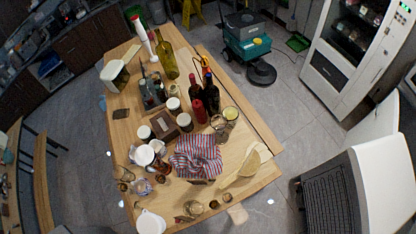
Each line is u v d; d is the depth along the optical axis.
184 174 0.757
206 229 1.215
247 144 0.835
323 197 0.786
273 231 1.151
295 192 1.267
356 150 0.590
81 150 1.672
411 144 0.813
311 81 1.738
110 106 1.037
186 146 0.847
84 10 1.803
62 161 1.591
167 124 0.839
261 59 2.195
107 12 1.937
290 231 1.127
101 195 1.384
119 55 1.335
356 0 1.007
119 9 2.103
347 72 1.223
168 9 2.603
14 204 0.568
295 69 2.066
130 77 1.163
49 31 1.667
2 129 1.616
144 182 0.715
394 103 0.792
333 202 0.701
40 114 2.078
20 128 1.032
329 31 1.423
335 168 0.731
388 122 0.781
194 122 0.926
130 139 0.897
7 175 0.713
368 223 0.407
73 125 1.880
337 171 0.692
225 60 2.228
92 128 1.831
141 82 1.014
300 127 1.642
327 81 1.523
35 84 1.847
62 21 1.772
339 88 1.403
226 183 0.707
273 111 1.769
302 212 1.164
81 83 2.321
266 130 1.196
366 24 1.225
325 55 1.385
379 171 0.518
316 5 1.770
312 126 1.632
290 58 2.179
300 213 1.161
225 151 0.825
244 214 1.264
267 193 1.342
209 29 2.667
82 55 2.168
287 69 2.073
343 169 0.663
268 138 1.163
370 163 0.547
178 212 0.680
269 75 1.918
